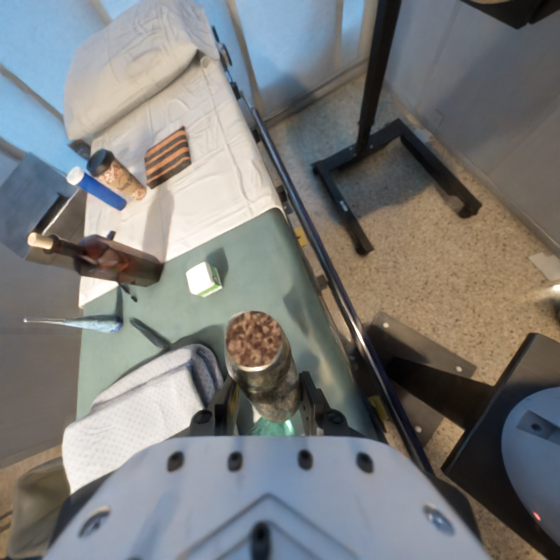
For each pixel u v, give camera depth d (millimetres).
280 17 961
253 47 1026
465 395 363
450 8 733
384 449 58
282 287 336
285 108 1320
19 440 772
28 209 754
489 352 705
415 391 510
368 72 725
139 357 394
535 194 707
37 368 894
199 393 282
